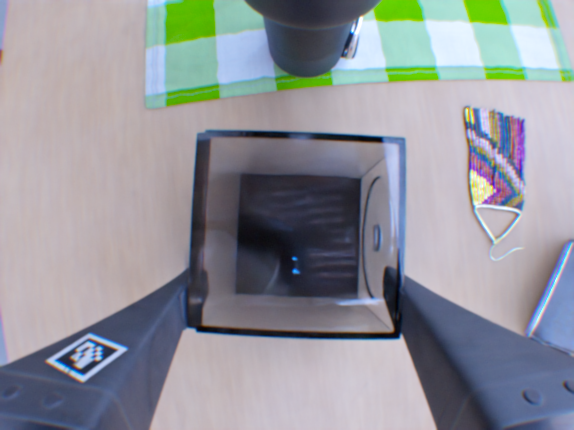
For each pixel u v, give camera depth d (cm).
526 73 20.1
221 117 20.0
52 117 20.1
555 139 19.9
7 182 19.9
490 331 8.6
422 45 20.2
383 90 20.1
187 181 19.8
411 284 12.0
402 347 19.1
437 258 19.4
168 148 19.9
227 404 18.9
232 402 18.9
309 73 19.1
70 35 20.6
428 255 19.5
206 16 20.4
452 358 7.8
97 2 20.7
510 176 19.5
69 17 20.7
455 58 20.2
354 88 20.1
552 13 20.5
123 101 20.2
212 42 20.3
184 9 20.5
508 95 20.1
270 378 19.0
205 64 20.2
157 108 20.1
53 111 20.2
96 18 20.6
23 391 6.0
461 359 7.6
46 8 20.8
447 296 19.3
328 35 15.2
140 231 19.6
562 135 19.9
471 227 19.5
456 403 7.1
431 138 19.9
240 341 19.2
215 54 20.2
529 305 19.2
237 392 19.0
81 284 19.4
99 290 19.4
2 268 19.5
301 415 18.8
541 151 19.9
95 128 20.1
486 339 8.3
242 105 20.1
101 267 19.5
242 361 19.1
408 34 20.3
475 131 19.8
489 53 20.2
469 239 19.5
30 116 20.2
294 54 17.0
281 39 16.0
